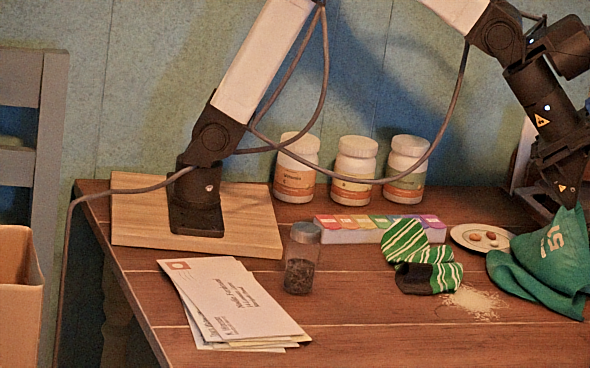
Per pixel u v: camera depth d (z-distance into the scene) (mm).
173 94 2483
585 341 2197
